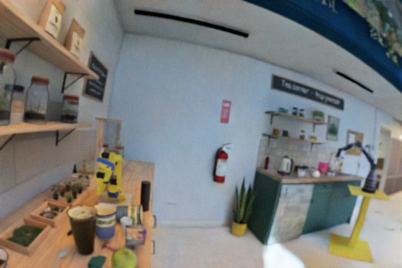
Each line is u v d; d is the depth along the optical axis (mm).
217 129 2359
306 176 2132
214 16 1559
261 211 2219
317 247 1902
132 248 529
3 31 327
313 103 2738
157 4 1424
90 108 1437
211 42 2137
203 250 1841
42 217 497
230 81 2366
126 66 2043
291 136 2545
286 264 1613
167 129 2209
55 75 799
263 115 2510
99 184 634
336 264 1492
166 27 1858
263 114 2509
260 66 2462
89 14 995
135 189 1106
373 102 3022
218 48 2289
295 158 2685
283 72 2562
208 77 2293
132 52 2048
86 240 433
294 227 2057
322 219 2245
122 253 423
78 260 404
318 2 1251
